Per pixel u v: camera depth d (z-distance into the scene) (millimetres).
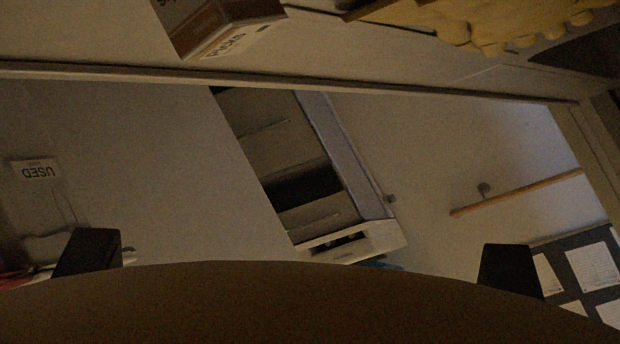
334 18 638
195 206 2833
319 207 3475
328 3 609
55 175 2160
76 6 476
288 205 3904
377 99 4662
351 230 3640
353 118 4726
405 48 805
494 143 4472
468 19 693
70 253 103
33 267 1975
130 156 2695
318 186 3867
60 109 2544
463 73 1004
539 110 4363
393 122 4649
